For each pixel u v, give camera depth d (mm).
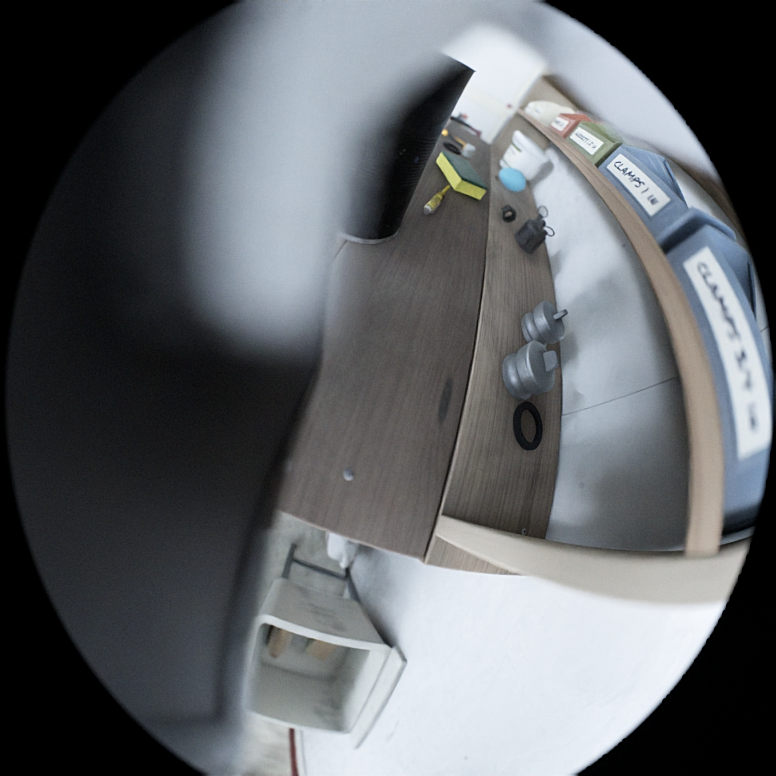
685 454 89
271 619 314
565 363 305
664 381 132
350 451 183
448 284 259
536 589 203
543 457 249
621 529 138
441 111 106
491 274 295
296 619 356
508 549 109
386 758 139
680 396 107
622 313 206
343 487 175
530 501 229
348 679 401
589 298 275
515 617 204
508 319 282
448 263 270
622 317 206
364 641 355
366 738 216
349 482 177
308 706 303
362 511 175
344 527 167
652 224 55
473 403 230
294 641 463
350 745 218
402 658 326
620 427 183
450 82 79
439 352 231
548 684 101
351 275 221
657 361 144
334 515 167
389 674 315
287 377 59
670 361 125
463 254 285
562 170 379
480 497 209
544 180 473
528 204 462
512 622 203
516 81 576
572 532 197
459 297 260
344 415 188
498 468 223
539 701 91
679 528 70
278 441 57
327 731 233
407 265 247
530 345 219
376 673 340
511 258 329
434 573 410
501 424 237
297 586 511
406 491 189
